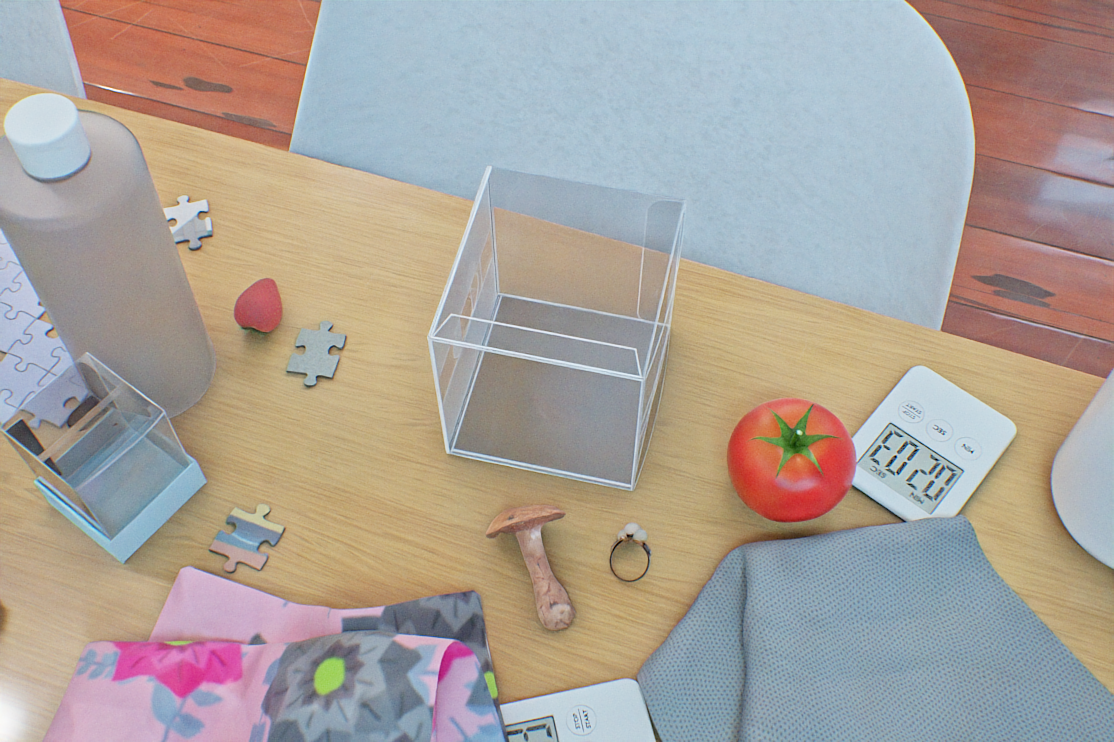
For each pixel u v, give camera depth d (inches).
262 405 23.97
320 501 22.80
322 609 20.68
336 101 33.26
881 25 26.94
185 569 21.62
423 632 20.63
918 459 23.08
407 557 22.17
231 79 70.57
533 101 32.29
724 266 33.09
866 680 20.62
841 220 30.32
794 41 28.17
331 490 22.93
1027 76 70.60
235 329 24.98
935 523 21.83
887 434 23.38
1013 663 20.99
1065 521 22.01
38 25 35.67
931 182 28.07
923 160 27.99
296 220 26.58
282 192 27.02
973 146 26.72
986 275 62.58
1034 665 20.97
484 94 32.69
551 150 33.10
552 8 30.28
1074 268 62.82
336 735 18.21
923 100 27.27
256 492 22.91
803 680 20.08
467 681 18.79
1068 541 22.32
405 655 18.35
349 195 26.97
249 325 24.37
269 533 22.35
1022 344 60.20
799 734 19.53
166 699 19.70
